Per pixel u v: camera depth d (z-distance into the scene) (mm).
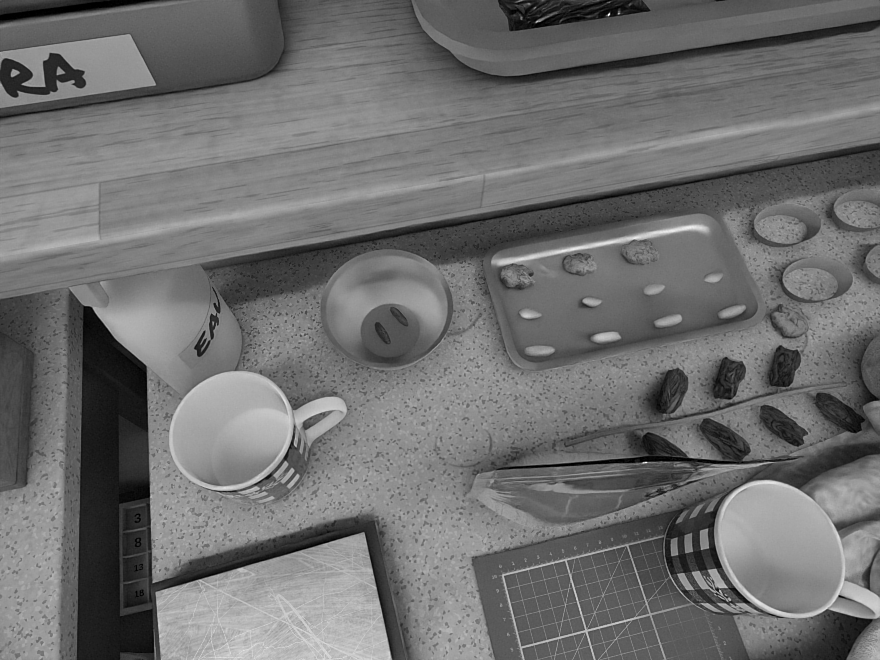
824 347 542
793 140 199
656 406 508
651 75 197
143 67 177
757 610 377
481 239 584
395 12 208
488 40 168
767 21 178
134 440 952
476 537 470
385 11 208
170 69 180
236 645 393
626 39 172
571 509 338
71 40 165
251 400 478
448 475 490
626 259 566
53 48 166
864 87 197
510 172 182
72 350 496
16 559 421
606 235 577
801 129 195
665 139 187
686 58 201
